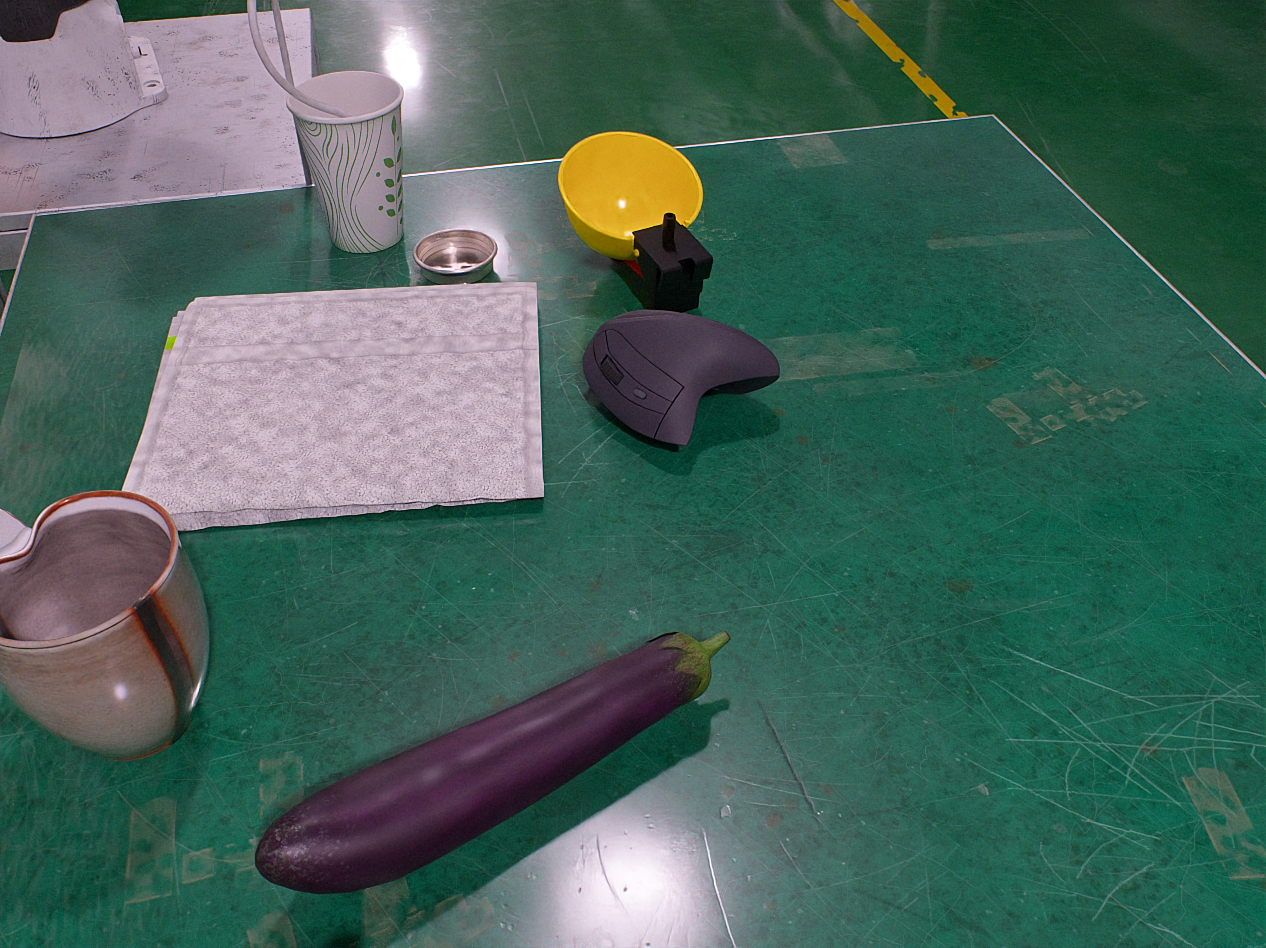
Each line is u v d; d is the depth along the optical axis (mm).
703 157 985
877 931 479
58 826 515
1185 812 521
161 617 484
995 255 870
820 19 3289
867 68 3039
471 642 593
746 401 739
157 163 1058
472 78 2989
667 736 551
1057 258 867
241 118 1126
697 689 537
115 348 781
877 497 673
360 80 848
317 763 539
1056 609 610
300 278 845
